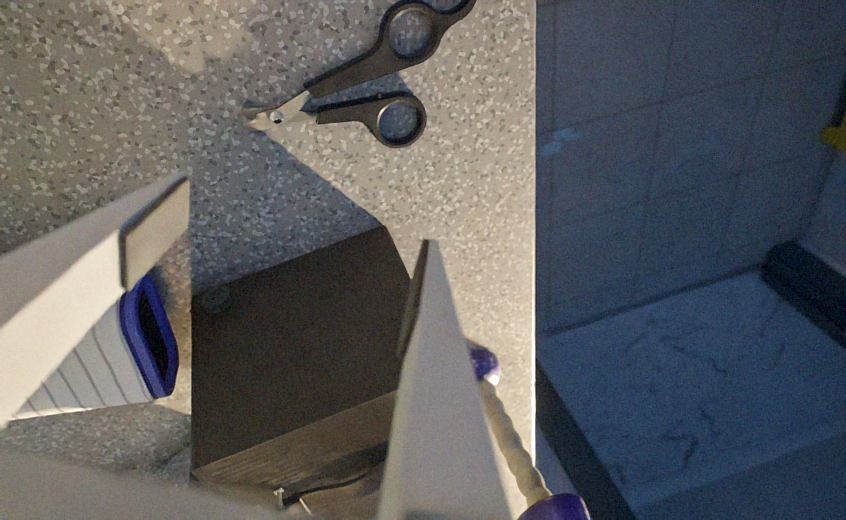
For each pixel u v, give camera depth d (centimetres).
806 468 273.2
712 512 263.2
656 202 168.7
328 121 29.8
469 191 35.7
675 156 160.4
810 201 188.3
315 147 31.1
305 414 26.1
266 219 32.8
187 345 36.4
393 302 30.1
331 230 34.5
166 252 32.3
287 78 28.6
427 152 33.3
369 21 28.1
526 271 41.1
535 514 34.1
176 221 15.2
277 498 27.5
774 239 194.6
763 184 177.2
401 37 29.0
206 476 25.7
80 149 27.8
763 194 179.9
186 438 41.2
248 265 34.3
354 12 27.7
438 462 9.3
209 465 25.3
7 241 29.4
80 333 12.1
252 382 28.2
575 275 177.0
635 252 178.7
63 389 29.5
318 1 27.0
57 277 10.8
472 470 9.3
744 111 158.1
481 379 43.9
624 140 152.1
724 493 269.0
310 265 34.0
